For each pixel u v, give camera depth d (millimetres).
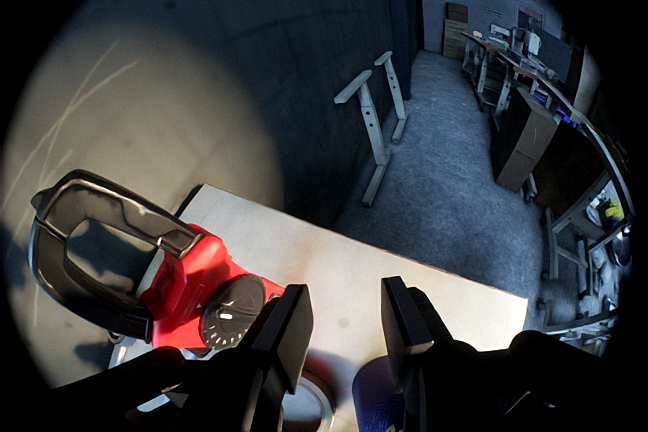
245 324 107
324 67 584
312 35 459
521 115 588
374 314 168
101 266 194
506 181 909
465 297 149
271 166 551
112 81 131
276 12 312
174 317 62
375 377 95
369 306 174
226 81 321
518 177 813
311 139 683
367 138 1265
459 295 152
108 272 208
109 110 150
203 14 188
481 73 1244
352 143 1046
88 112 118
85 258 162
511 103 701
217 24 226
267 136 494
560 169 499
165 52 182
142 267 279
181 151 303
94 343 151
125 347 176
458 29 1934
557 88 366
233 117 379
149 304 62
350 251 210
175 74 223
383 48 1051
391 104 1674
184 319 66
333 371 144
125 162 210
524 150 661
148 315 55
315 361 154
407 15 940
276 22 332
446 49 2511
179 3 135
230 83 331
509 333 107
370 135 1066
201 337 77
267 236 245
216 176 398
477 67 1518
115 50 104
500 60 1871
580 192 420
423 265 182
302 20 393
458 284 158
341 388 133
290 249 228
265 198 574
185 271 68
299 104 555
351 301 181
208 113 321
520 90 576
